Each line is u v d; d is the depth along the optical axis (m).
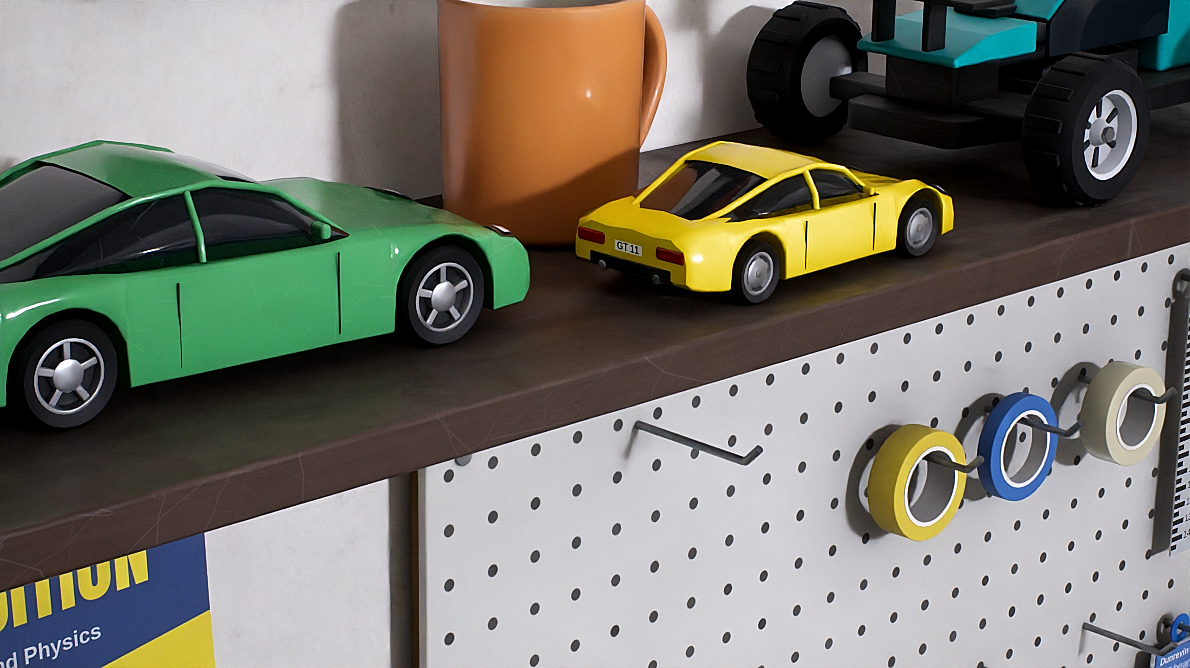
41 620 1.049
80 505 0.785
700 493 1.270
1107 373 1.436
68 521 0.777
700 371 0.951
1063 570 1.495
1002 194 1.153
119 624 1.076
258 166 1.075
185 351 0.867
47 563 0.775
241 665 1.126
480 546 1.177
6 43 0.983
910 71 1.172
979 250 1.065
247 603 1.121
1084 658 1.529
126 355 0.854
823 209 1.011
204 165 0.904
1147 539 1.548
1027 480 1.405
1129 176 1.136
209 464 0.819
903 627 1.404
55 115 1.004
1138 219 1.118
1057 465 1.468
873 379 1.341
